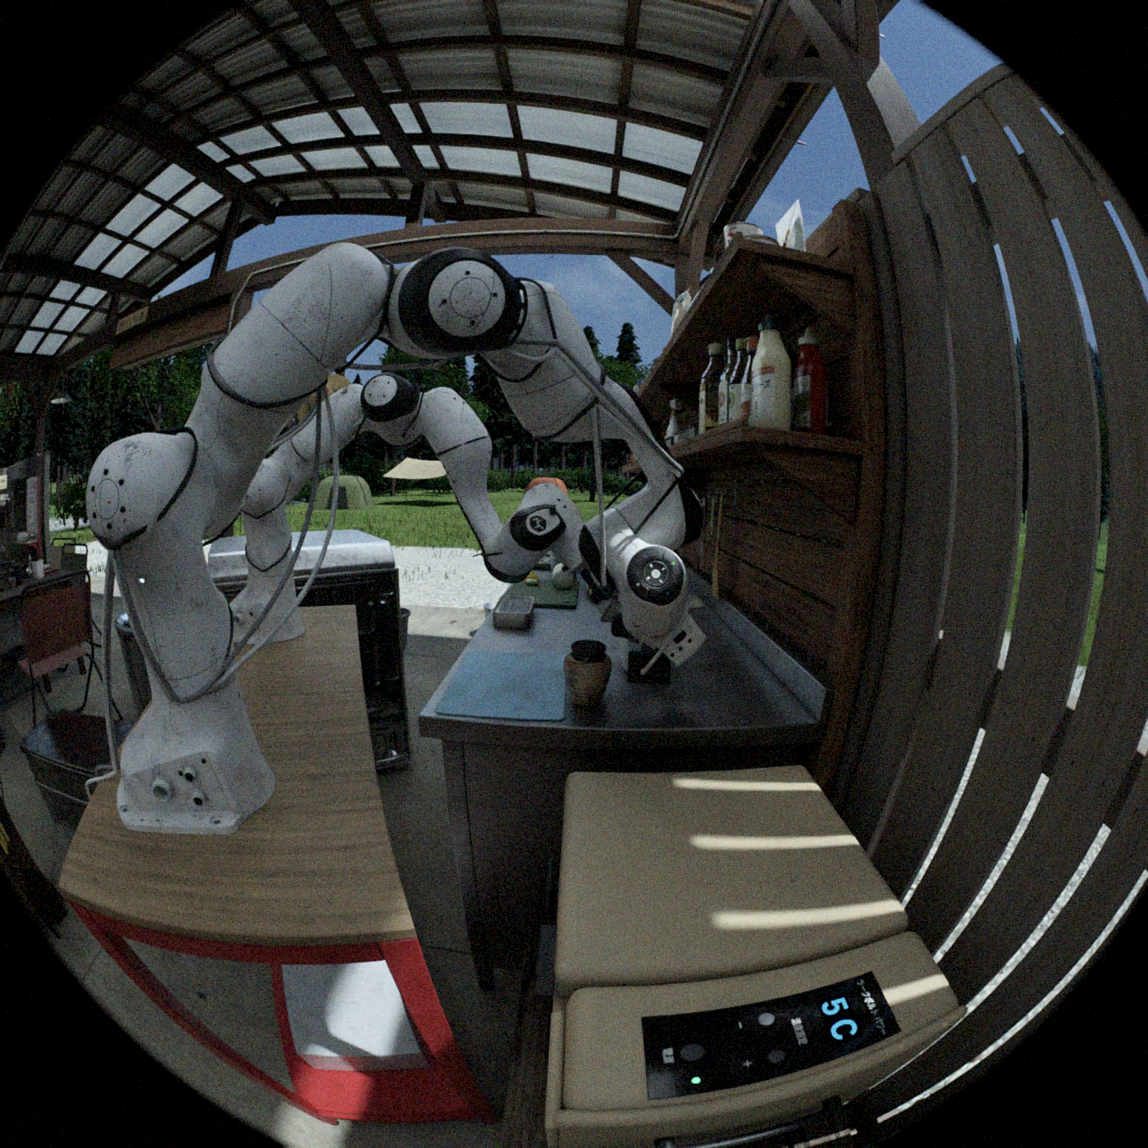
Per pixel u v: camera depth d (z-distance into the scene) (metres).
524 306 0.418
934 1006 0.176
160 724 0.336
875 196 0.548
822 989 0.251
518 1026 0.507
